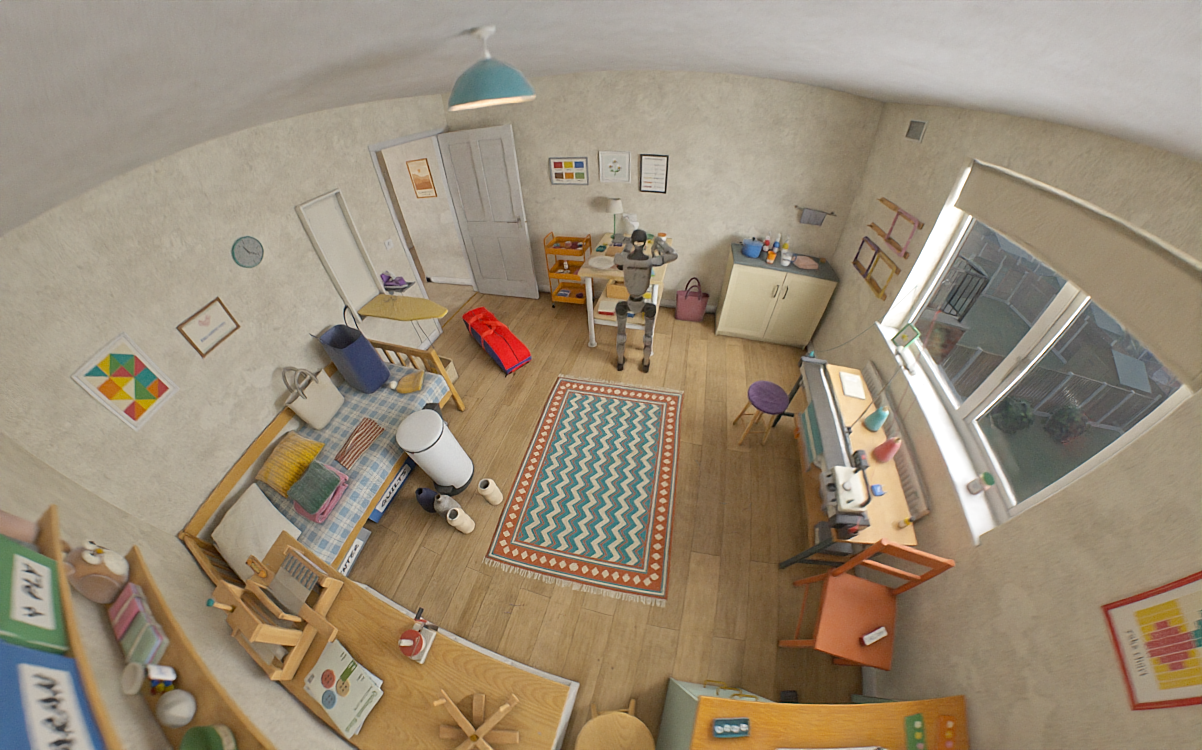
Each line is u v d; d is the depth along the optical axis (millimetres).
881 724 562
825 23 570
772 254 2511
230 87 486
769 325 2964
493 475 2141
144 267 781
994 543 725
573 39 1040
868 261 2051
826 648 970
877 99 1642
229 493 1313
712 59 1422
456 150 2704
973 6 232
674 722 895
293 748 379
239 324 1357
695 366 2919
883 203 1814
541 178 2932
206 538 1123
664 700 1155
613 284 3344
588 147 2622
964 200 1109
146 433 850
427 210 3475
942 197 1233
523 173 2930
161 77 244
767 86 1908
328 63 669
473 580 1610
